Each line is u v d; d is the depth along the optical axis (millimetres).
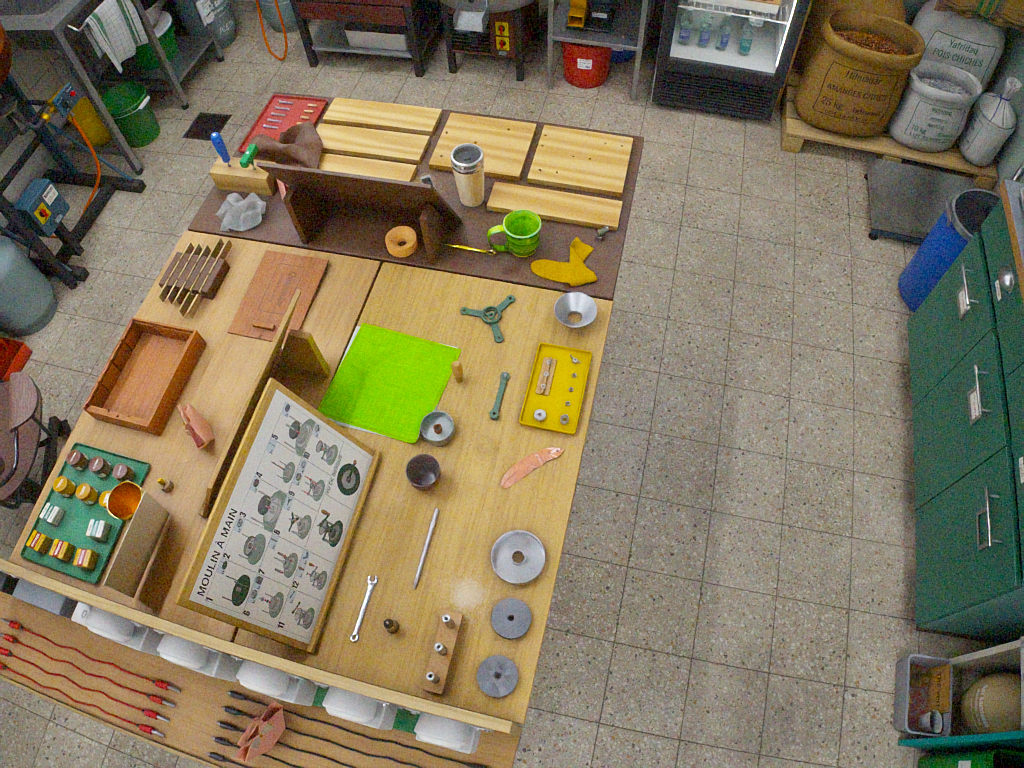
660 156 3178
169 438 1570
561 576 2241
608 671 2090
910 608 2140
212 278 1758
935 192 2903
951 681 1918
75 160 3322
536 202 1877
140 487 1399
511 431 1561
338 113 2088
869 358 2616
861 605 2155
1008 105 2766
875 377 2574
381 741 1243
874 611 2143
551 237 1837
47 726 1999
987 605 1701
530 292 1750
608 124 3293
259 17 3560
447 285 1767
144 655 1324
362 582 1399
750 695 2035
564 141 1995
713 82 3379
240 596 1199
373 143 2013
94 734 1991
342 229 1872
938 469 2087
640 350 2658
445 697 1285
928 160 3007
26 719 2005
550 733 2002
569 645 2131
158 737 1244
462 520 1462
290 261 1799
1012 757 1632
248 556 1222
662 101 3289
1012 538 1594
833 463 2407
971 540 1794
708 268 2847
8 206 2429
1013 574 1553
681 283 2811
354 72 3556
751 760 1940
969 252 2116
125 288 2882
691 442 2464
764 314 2728
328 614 1367
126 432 1580
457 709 863
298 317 1720
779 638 2117
